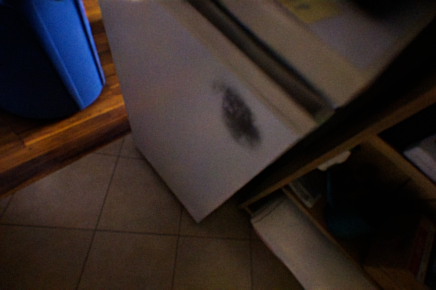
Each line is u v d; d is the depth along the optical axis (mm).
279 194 686
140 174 919
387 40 188
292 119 209
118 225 802
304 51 163
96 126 977
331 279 592
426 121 291
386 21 211
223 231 891
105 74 1136
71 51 760
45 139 889
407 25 222
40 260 695
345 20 186
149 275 750
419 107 284
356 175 595
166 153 634
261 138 261
